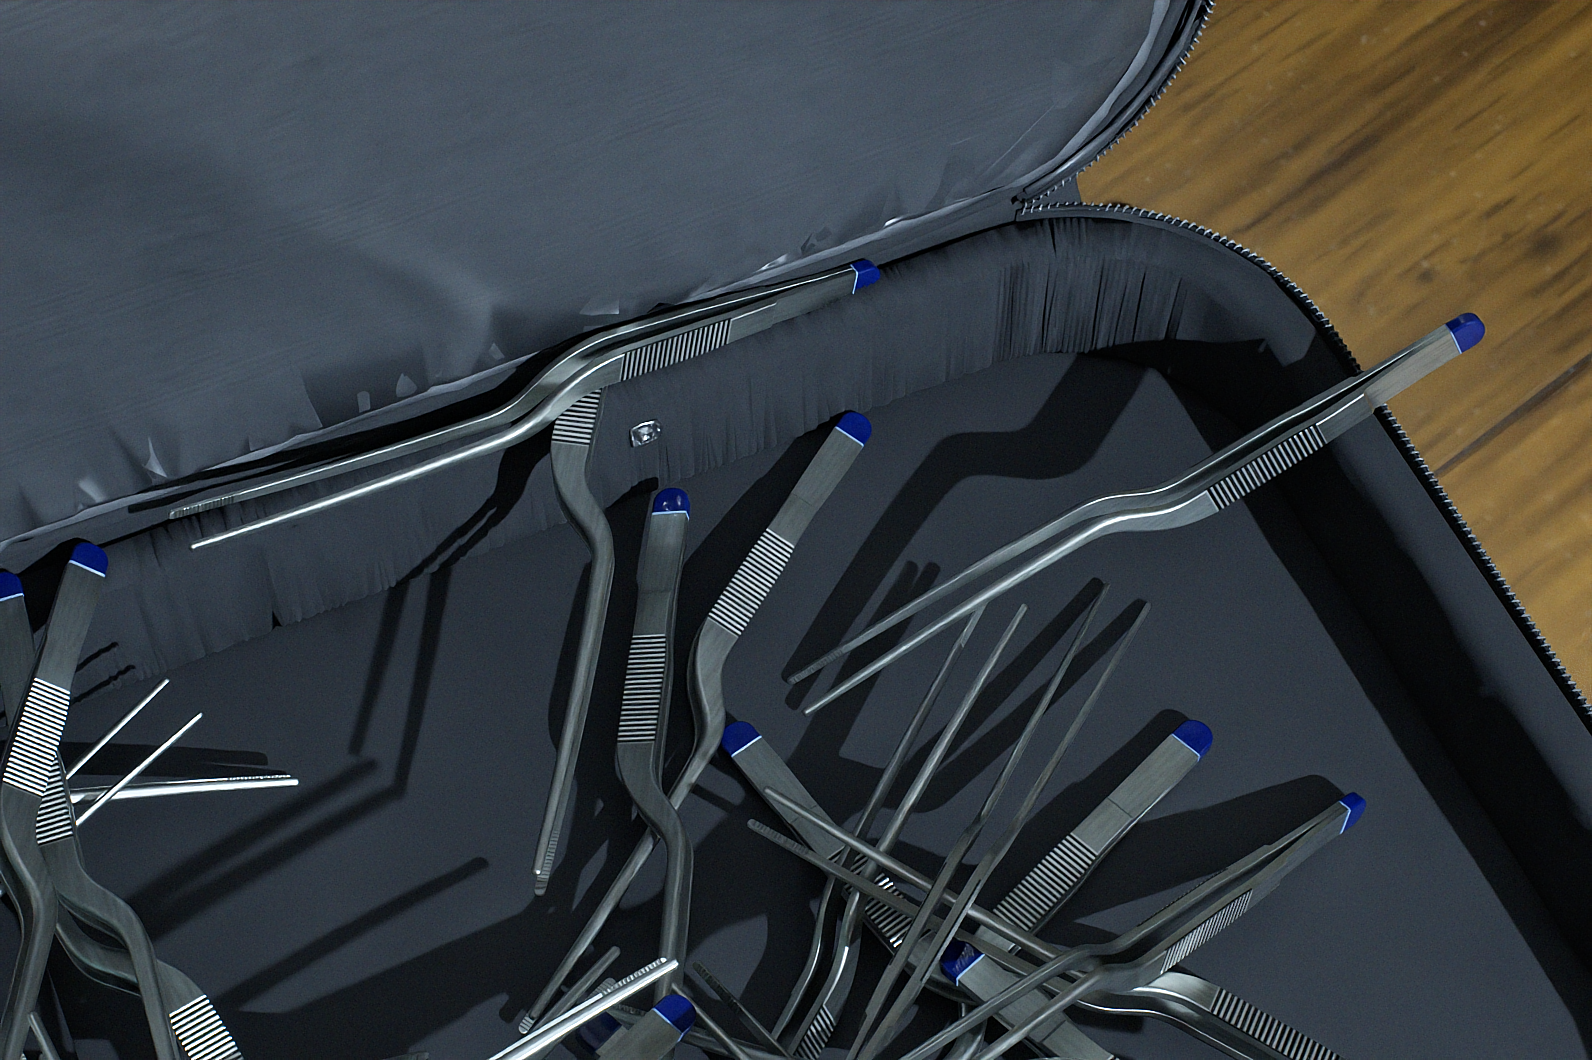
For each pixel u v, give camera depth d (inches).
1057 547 24.64
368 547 25.00
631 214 23.96
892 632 25.52
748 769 24.56
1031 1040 22.49
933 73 24.41
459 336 24.08
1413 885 24.33
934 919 23.26
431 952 23.90
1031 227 26.10
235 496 23.47
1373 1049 23.58
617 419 25.15
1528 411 27.59
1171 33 25.25
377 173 22.54
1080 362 27.05
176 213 22.08
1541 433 27.46
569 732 22.95
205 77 21.22
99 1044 23.46
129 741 24.88
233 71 21.31
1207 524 26.14
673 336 24.61
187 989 22.06
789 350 25.48
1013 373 26.97
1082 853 24.13
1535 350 27.96
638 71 23.08
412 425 24.85
